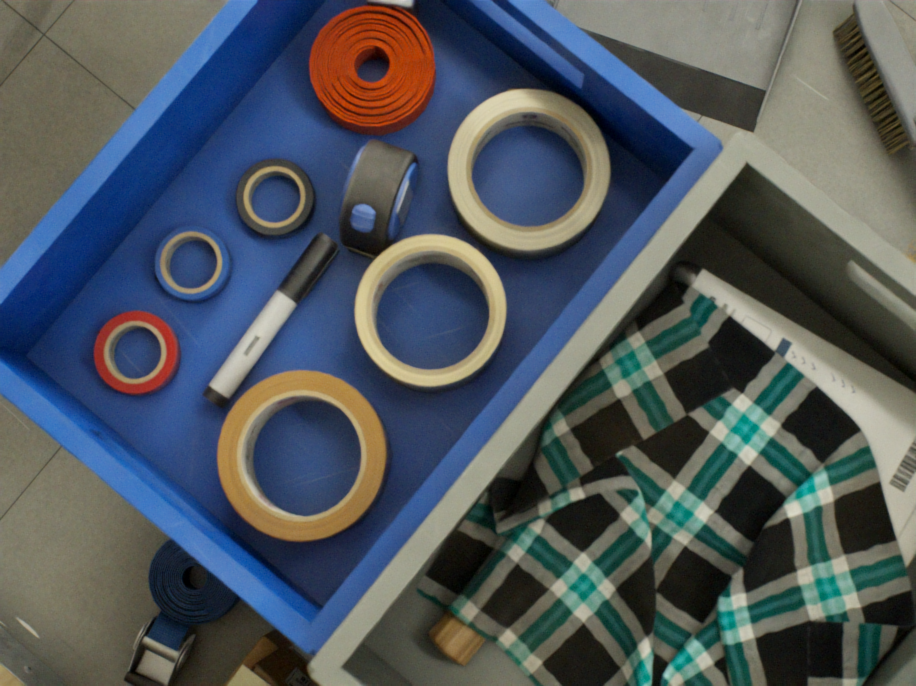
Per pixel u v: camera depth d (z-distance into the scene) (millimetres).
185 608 1473
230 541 930
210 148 1011
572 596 975
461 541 979
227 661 1487
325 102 993
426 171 1008
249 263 1002
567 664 970
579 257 1001
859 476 945
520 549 954
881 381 955
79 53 1556
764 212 906
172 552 1463
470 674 971
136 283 1001
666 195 898
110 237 978
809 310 997
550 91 1014
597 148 973
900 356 963
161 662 1484
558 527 956
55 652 1488
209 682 1484
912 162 1539
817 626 942
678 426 960
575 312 890
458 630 950
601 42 1548
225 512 984
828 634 941
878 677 934
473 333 996
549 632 973
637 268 843
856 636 938
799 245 913
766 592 939
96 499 1505
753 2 1555
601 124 999
